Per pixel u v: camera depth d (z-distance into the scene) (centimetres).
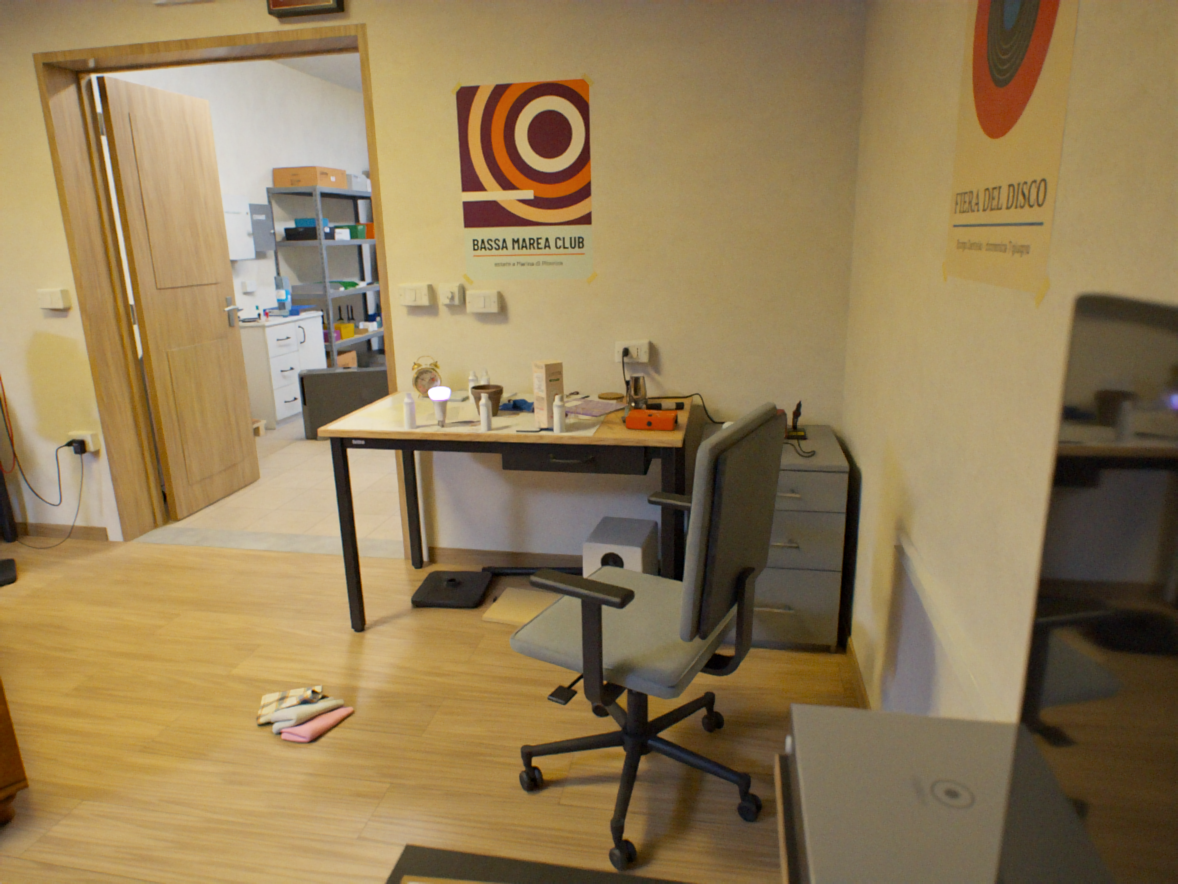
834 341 271.9
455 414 261.6
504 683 235.6
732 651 250.6
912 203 174.8
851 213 260.0
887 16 209.1
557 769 196.9
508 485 310.5
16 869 167.9
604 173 272.1
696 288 276.3
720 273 273.4
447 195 284.9
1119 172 80.0
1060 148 94.8
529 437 234.3
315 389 520.2
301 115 650.9
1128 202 78.1
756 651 250.2
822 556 238.1
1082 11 89.4
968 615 126.8
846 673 236.5
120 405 347.3
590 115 268.0
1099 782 29.0
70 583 312.1
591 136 269.7
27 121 310.0
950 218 143.1
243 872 166.4
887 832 49.2
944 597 141.1
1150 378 26.1
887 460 195.8
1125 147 78.9
